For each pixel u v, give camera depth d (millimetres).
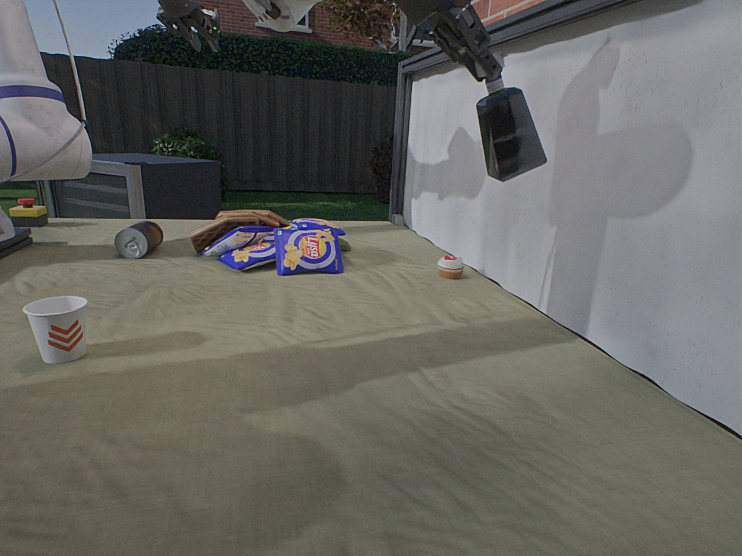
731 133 576
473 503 442
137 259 1145
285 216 5758
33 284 939
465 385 650
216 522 405
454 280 1127
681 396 644
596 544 407
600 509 445
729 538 424
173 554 374
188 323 798
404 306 936
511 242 1050
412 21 645
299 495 439
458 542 399
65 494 427
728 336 584
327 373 660
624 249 743
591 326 821
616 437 556
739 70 568
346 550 385
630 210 730
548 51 911
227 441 508
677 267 654
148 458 477
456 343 781
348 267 1183
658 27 675
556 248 903
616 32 746
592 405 621
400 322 855
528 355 754
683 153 636
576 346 798
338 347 742
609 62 761
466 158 1265
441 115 1428
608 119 766
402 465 486
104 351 688
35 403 557
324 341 760
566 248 872
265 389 611
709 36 599
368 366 687
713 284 597
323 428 539
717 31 590
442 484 463
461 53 699
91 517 404
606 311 784
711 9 596
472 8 593
